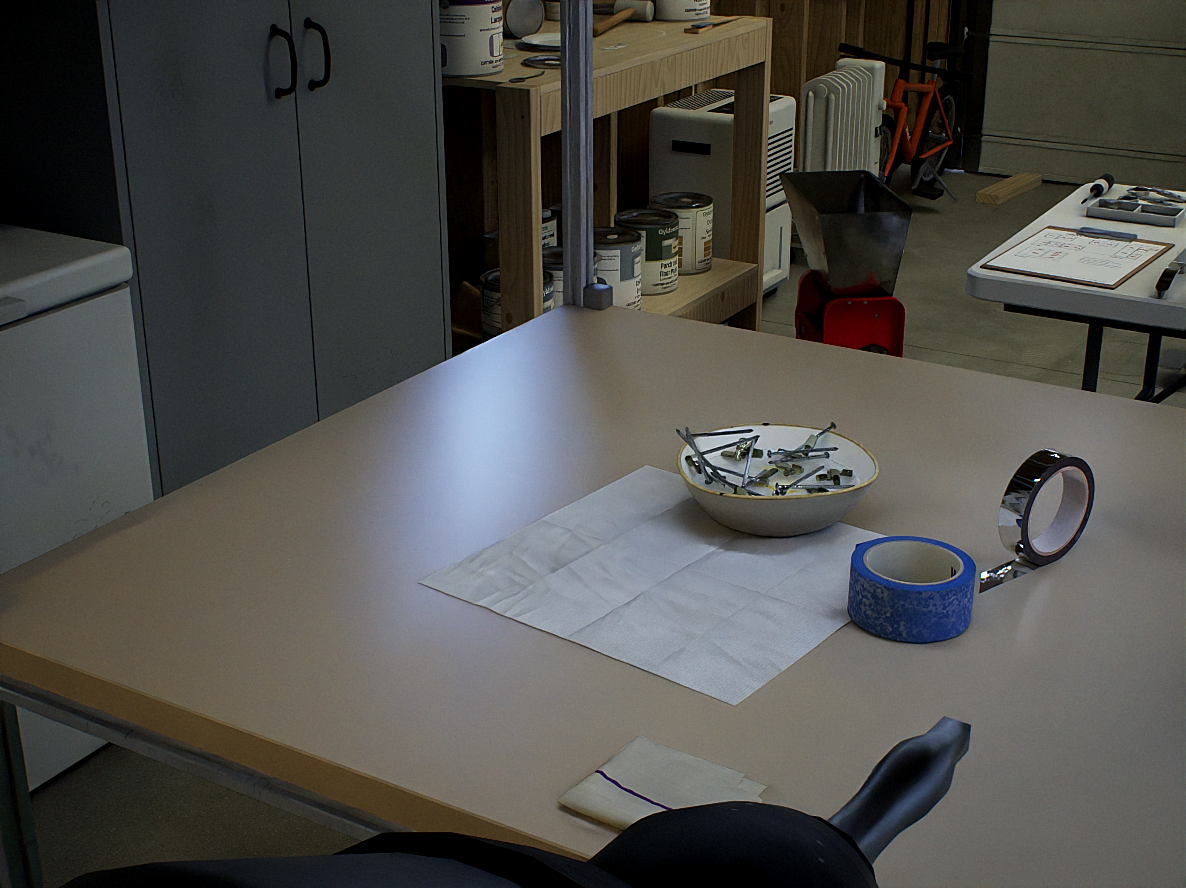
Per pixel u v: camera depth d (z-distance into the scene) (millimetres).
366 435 1787
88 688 1332
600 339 2078
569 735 1239
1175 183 6314
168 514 1602
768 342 2065
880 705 1277
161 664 1338
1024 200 6306
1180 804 1156
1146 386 3357
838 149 5318
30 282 2466
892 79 6789
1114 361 4636
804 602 1430
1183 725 1249
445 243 3540
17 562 2551
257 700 1287
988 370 4571
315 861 95
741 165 4593
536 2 4097
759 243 4648
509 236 3659
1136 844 1113
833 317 4198
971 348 4741
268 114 2992
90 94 2677
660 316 2162
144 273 2806
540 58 3840
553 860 101
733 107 4815
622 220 4365
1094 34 6284
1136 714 1264
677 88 4063
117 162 2707
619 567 1493
